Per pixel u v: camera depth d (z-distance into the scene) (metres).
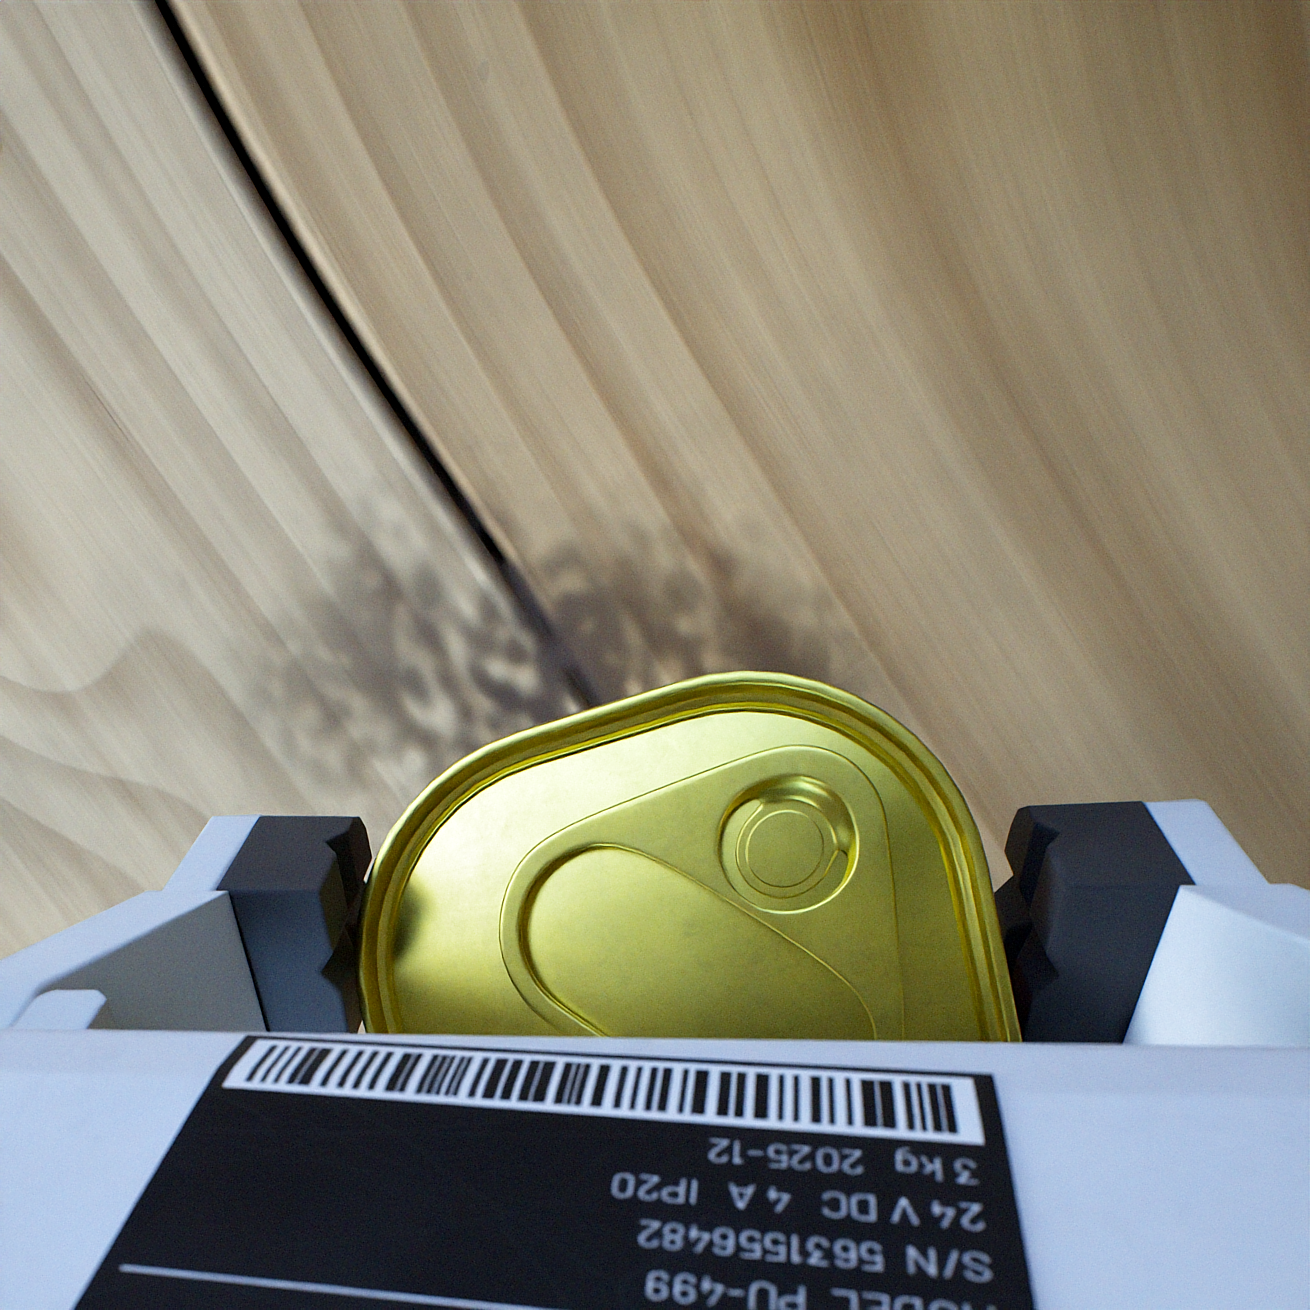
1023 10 0.185
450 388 0.204
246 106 0.200
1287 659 0.195
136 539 0.218
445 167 0.197
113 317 0.210
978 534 0.197
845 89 0.188
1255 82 0.184
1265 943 0.085
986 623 0.200
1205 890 0.089
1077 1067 0.061
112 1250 0.056
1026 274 0.189
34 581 0.222
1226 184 0.186
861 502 0.199
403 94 0.197
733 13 0.189
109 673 0.224
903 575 0.200
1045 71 0.186
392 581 0.213
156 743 0.226
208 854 0.106
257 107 0.200
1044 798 0.205
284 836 0.108
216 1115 0.062
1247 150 0.185
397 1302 0.052
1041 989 0.098
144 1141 0.062
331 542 0.213
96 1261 0.056
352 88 0.198
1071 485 0.194
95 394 0.213
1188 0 0.184
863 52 0.188
